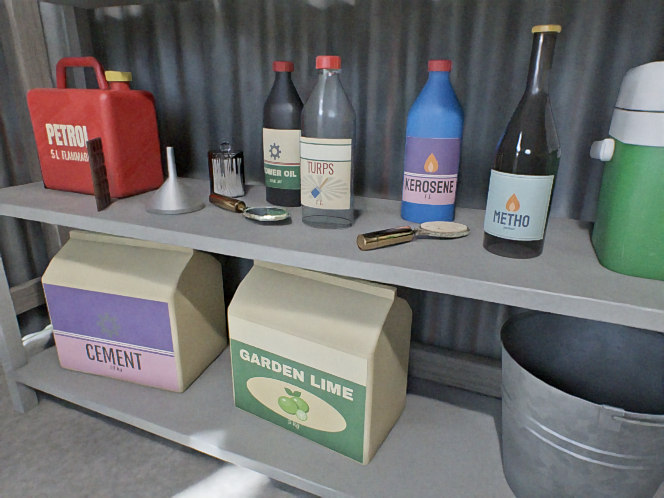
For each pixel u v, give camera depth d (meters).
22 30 1.128
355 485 0.732
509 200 0.568
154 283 0.889
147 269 0.909
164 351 0.913
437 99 0.676
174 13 1.024
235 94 1.026
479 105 0.830
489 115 0.821
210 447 0.812
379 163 0.940
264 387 0.836
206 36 1.001
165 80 1.079
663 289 0.505
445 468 0.767
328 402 0.763
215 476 0.889
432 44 0.835
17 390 1.029
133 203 0.841
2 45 1.153
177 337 0.901
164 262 0.918
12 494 0.843
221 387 0.966
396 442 0.822
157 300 0.875
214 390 0.956
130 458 0.929
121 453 0.941
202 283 0.968
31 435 0.986
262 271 0.854
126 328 0.922
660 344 0.704
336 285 0.787
